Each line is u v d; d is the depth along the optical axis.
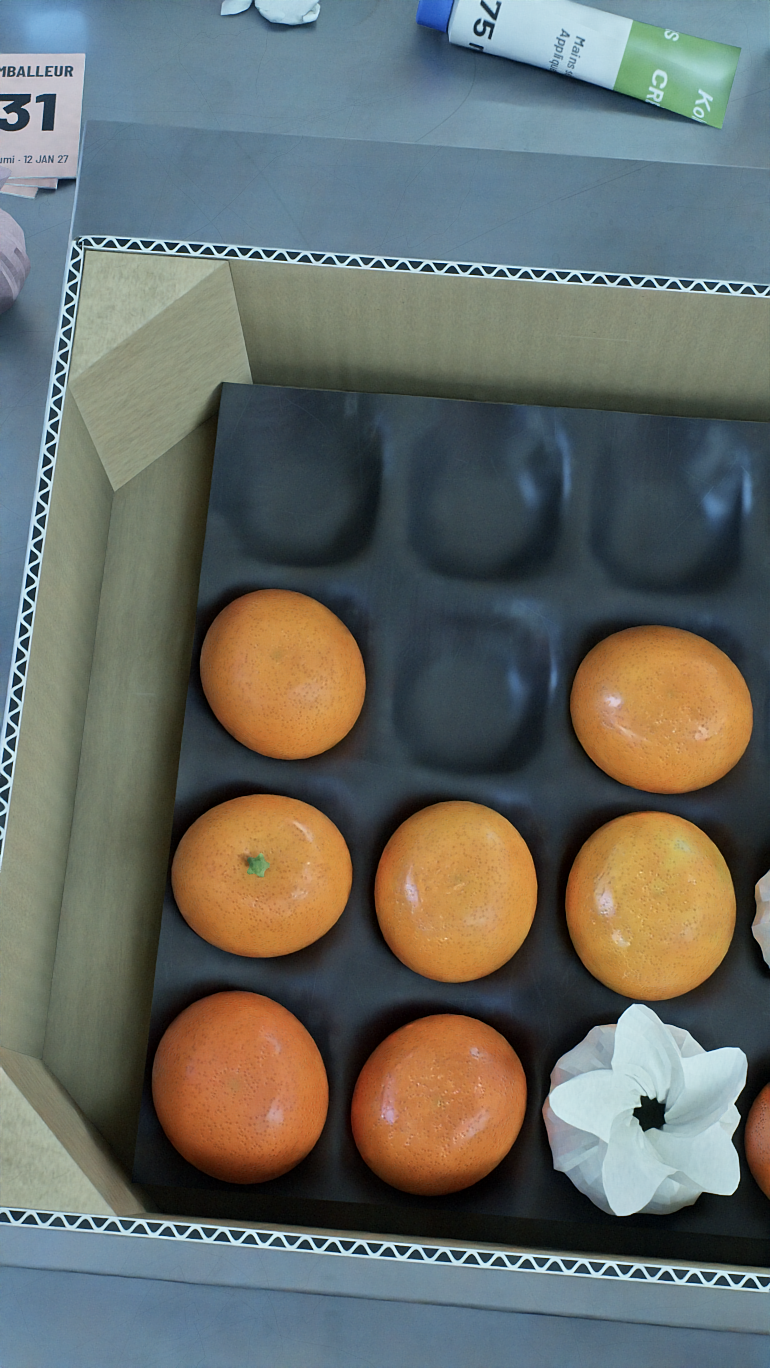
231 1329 0.663
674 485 0.704
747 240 0.735
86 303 0.619
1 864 0.576
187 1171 0.634
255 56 0.934
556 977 0.643
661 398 0.699
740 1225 0.624
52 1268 0.616
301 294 0.642
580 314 0.638
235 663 0.644
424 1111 0.608
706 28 0.945
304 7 0.938
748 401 0.695
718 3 0.953
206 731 0.667
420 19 0.923
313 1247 0.549
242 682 0.643
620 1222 0.627
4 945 0.589
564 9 0.919
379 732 0.666
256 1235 0.550
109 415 0.653
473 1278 0.614
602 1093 0.587
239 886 0.625
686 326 0.641
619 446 0.693
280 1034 0.618
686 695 0.637
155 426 0.687
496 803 0.662
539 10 0.914
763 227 0.736
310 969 0.646
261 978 0.646
